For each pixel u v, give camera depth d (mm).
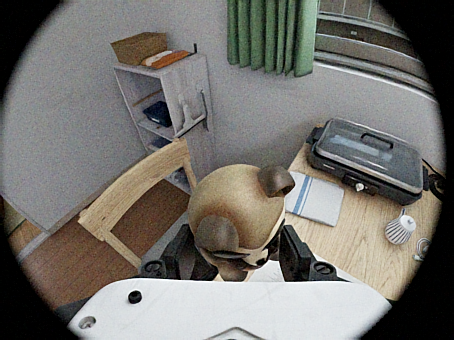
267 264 442
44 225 1189
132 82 1101
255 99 947
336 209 515
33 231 1267
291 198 549
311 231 489
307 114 833
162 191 1478
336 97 714
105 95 1231
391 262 409
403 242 416
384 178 495
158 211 1357
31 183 1040
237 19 696
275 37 663
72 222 1320
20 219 1339
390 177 485
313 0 533
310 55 660
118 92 1297
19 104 847
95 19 981
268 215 100
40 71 874
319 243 465
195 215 106
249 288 60
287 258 109
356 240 460
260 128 1041
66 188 1244
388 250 431
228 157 1379
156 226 1278
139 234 1243
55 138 1076
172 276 94
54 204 1208
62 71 967
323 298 53
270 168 105
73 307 71
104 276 1059
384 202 526
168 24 965
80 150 1235
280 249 130
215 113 1180
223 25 802
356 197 547
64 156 1160
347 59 650
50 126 1027
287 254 112
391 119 633
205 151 1288
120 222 1310
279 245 137
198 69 938
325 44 694
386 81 585
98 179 1432
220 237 89
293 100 832
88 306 52
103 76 1169
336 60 661
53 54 891
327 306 50
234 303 54
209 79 1042
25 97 861
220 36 844
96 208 506
